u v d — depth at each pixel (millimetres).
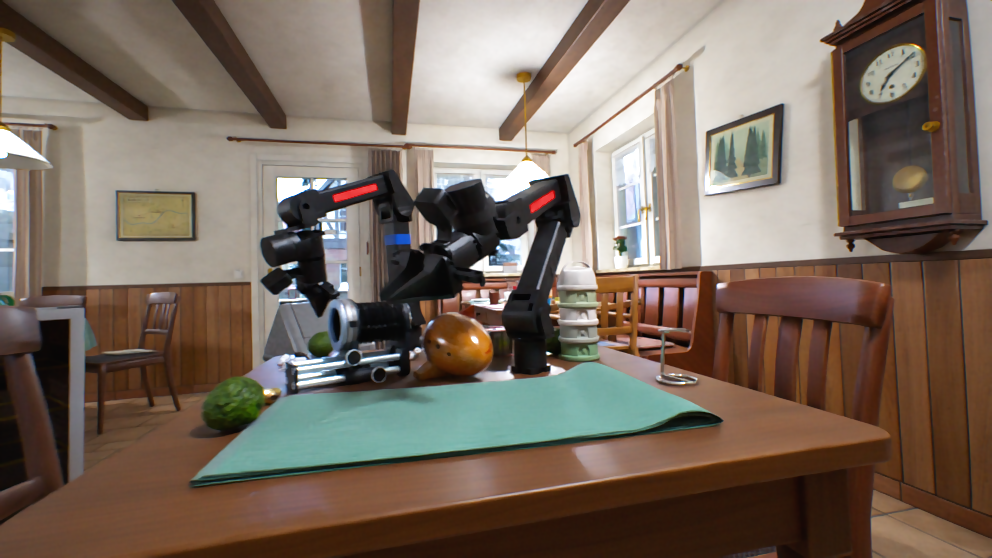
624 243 3622
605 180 3967
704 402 537
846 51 1631
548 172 4336
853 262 1753
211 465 371
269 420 485
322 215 857
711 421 455
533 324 707
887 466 1657
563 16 2504
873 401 690
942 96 1357
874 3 1544
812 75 1913
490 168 4465
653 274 2994
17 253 3266
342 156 3958
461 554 350
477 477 349
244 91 3085
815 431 429
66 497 339
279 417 495
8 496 621
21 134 3298
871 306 698
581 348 836
